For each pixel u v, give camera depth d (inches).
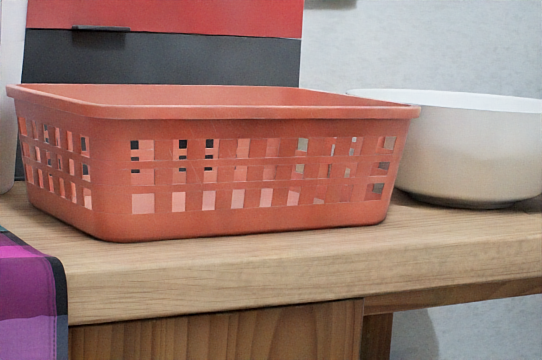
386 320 54.76
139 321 26.43
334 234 29.97
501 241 30.95
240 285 26.59
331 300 29.49
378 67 54.25
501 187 34.39
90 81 36.84
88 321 24.65
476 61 57.54
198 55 38.81
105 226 27.04
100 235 27.19
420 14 55.10
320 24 52.08
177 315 27.14
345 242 28.95
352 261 28.25
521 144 33.28
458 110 32.86
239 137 28.05
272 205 29.27
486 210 35.42
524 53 59.27
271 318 28.41
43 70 35.90
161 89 34.28
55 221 29.53
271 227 29.45
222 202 28.36
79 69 36.56
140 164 26.71
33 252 25.39
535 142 33.40
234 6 39.24
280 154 28.92
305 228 30.20
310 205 29.95
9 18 31.62
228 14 39.17
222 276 26.29
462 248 30.18
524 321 62.61
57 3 35.77
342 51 52.98
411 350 58.37
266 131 28.45
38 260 24.11
